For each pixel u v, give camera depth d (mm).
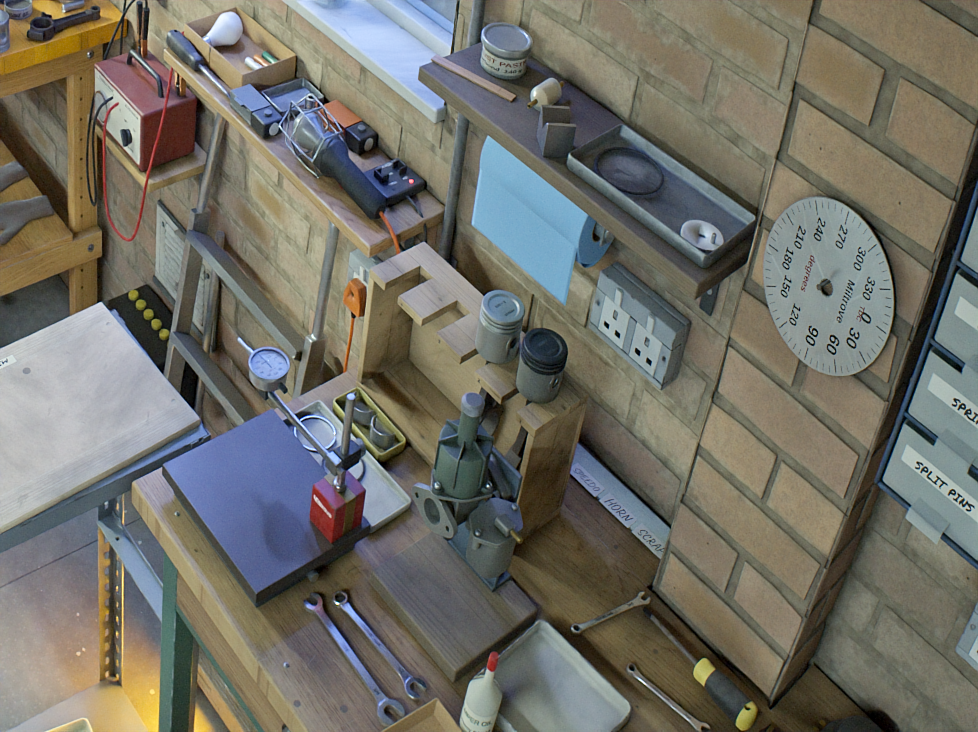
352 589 1616
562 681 1488
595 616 1574
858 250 1238
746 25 1458
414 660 1523
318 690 1486
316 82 2304
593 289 1775
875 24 1188
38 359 1937
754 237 1377
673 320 1615
